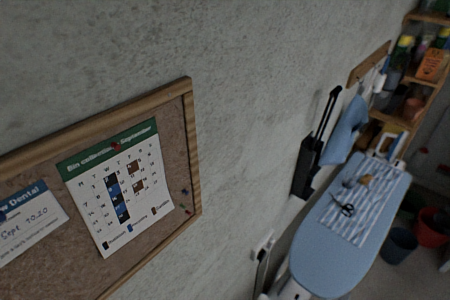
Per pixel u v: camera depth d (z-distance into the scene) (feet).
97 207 1.327
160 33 1.229
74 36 0.966
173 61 1.354
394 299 6.590
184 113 1.516
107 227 1.438
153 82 1.315
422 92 7.242
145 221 1.625
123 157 1.319
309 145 3.837
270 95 2.309
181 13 1.270
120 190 1.396
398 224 8.250
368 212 5.058
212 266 2.971
